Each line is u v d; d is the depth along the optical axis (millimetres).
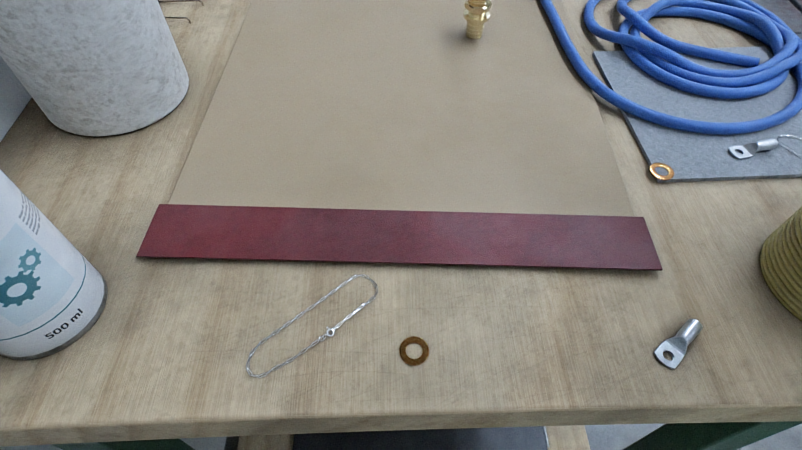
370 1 527
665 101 431
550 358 287
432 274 320
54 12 312
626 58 470
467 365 283
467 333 295
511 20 509
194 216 340
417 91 433
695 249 337
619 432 1077
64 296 268
